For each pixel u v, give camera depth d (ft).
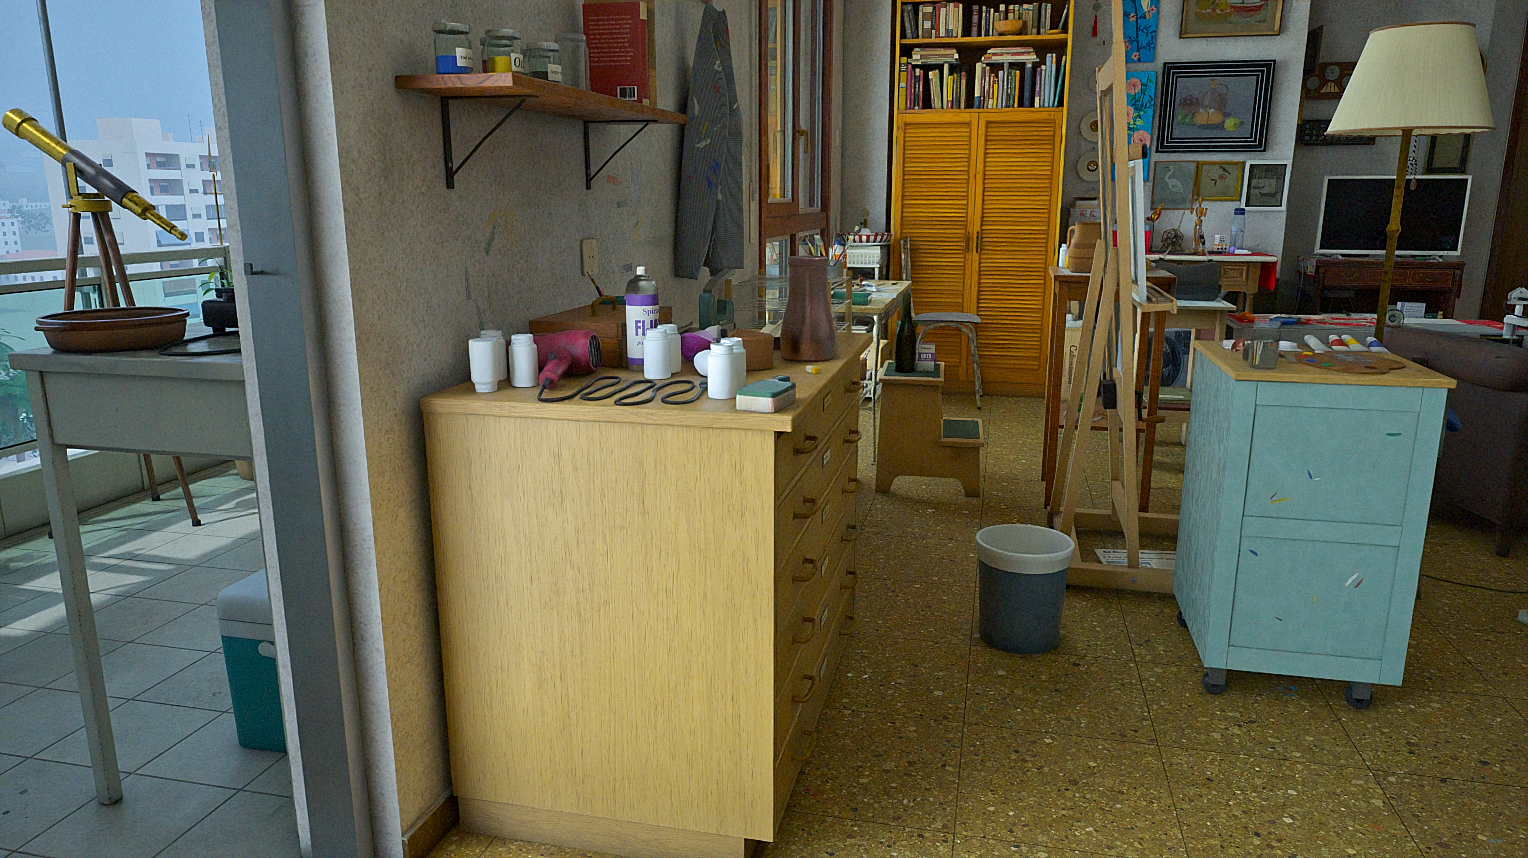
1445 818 6.122
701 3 10.013
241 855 5.767
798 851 5.808
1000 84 17.674
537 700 5.663
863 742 6.960
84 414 5.628
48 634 8.643
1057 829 6.011
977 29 18.050
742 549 5.175
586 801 5.740
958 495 12.647
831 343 6.547
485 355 5.449
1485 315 19.976
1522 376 10.208
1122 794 6.362
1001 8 17.751
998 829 6.011
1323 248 18.694
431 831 5.789
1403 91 9.165
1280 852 5.804
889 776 6.555
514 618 5.577
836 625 7.421
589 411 5.161
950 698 7.568
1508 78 18.892
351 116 4.810
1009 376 18.687
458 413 5.349
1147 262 11.710
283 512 5.091
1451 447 11.127
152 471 12.233
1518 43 18.787
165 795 6.339
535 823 5.855
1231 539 7.218
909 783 6.478
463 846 5.848
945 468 12.561
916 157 18.208
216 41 4.741
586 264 7.526
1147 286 10.384
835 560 7.204
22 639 8.546
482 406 5.293
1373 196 18.322
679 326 7.921
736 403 5.232
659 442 5.147
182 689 7.690
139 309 6.170
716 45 9.351
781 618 5.413
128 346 5.612
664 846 5.688
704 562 5.240
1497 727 7.166
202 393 5.418
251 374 5.107
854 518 8.083
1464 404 10.921
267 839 5.909
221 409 5.413
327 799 5.443
